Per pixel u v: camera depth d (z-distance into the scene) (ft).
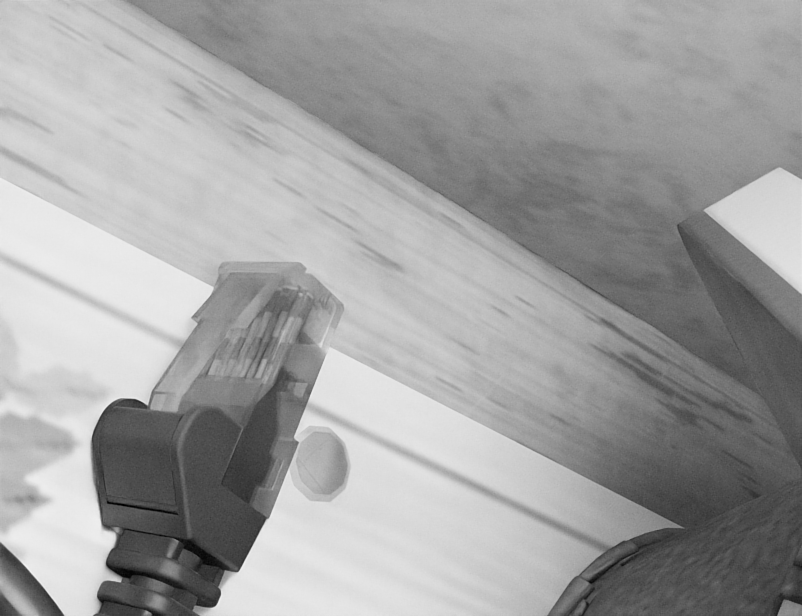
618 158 0.635
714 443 0.669
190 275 0.515
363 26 0.590
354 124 0.660
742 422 0.684
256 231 0.535
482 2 0.557
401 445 0.557
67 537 0.468
